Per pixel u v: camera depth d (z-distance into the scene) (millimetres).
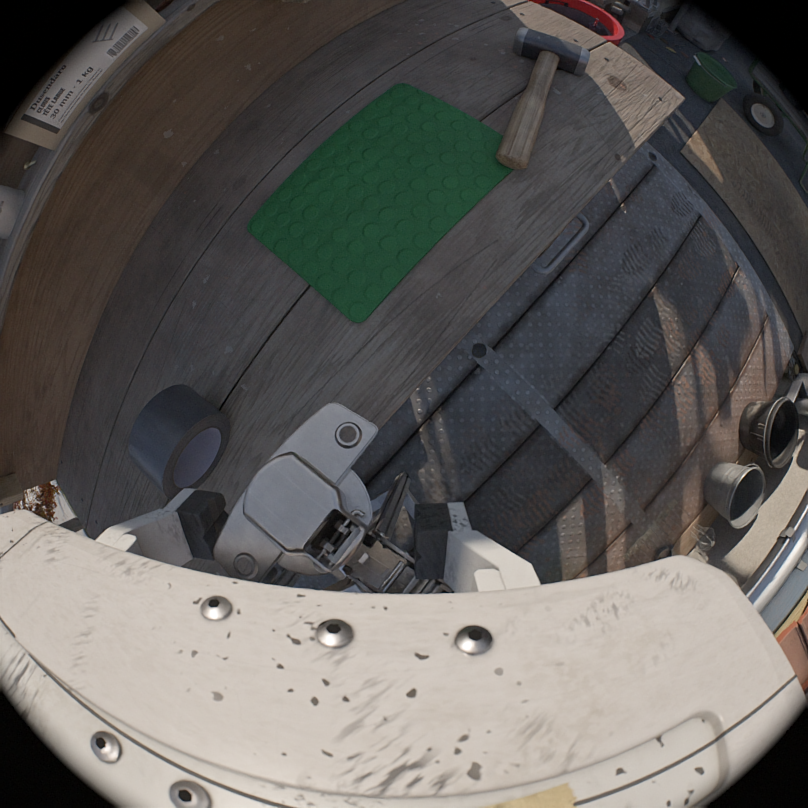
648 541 1165
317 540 92
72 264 270
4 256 120
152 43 90
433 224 319
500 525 1225
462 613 50
